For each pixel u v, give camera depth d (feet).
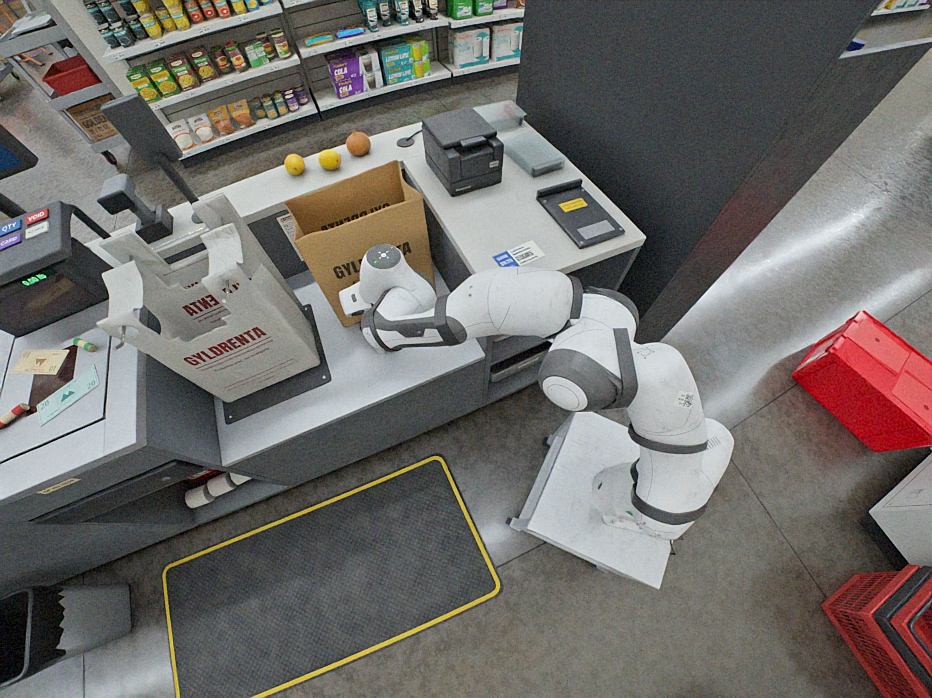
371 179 2.738
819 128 1.808
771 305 5.508
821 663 3.217
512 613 3.691
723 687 3.203
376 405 3.082
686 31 1.863
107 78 6.595
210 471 3.948
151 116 2.177
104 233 2.560
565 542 2.723
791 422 4.549
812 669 3.200
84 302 2.443
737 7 1.569
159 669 3.412
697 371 4.991
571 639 3.533
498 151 2.606
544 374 1.543
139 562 3.960
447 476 4.440
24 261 1.923
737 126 1.857
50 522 2.224
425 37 8.736
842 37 1.267
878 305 5.451
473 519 4.198
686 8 1.797
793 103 1.547
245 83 7.882
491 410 4.850
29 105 11.299
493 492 4.349
